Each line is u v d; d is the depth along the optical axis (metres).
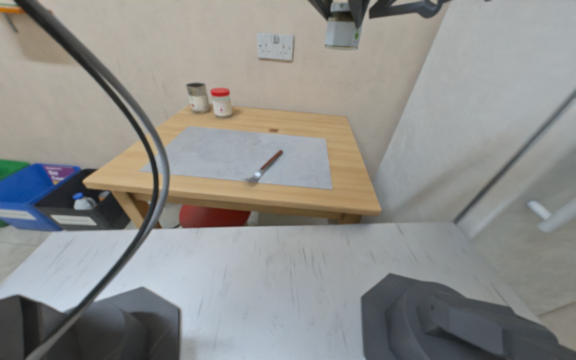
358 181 0.561
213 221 0.786
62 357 0.204
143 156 0.587
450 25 0.636
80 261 0.391
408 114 0.833
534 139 0.392
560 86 0.350
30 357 0.154
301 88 0.901
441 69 0.658
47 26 0.124
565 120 0.339
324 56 0.816
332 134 0.779
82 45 0.142
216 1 0.731
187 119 0.799
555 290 0.635
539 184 0.383
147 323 0.315
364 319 0.338
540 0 0.393
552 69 0.364
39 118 1.098
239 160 0.601
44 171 1.296
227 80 0.902
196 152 0.619
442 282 0.405
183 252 0.419
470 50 0.549
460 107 0.565
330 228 0.491
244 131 0.748
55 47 0.866
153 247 0.423
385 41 0.770
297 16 0.741
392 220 0.881
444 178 0.600
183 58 0.858
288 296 0.366
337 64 0.831
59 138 1.174
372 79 0.857
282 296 0.366
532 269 0.568
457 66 0.591
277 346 0.310
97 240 0.427
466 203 0.517
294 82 0.887
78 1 0.759
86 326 0.250
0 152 1.278
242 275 0.390
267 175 0.554
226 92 0.773
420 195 0.705
